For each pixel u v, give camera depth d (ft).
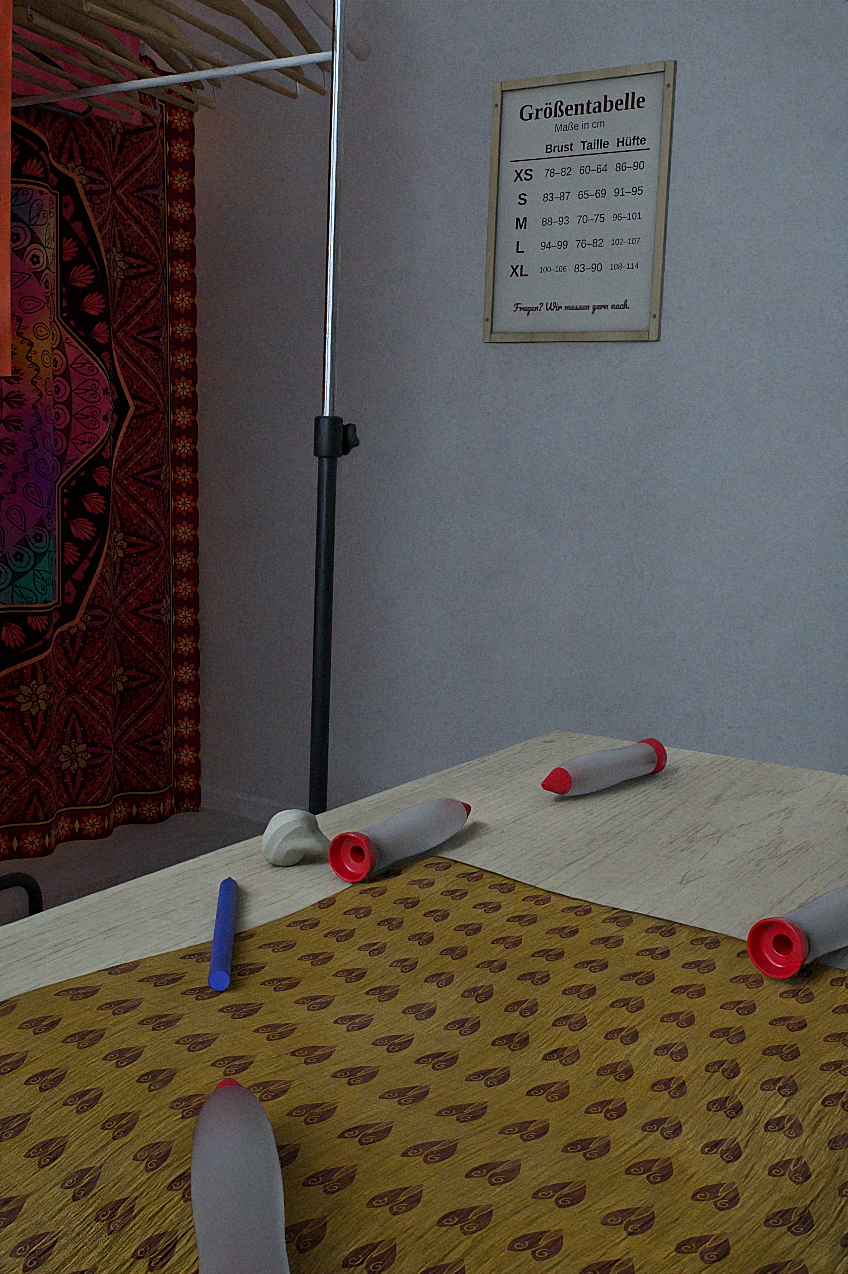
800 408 8.729
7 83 5.403
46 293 9.659
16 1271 1.027
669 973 1.673
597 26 9.212
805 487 8.761
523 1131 1.267
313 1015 1.509
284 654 11.192
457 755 10.383
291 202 10.712
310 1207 1.129
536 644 9.924
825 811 2.492
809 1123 1.305
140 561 10.791
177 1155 1.203
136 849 10.507
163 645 11.013
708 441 9.078
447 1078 1.370
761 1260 1.078
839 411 8.599
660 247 9.071
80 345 10.067
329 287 5.688
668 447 9.233
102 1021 1.471
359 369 10.521
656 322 9.137
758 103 8.683
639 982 1.641
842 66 8.386
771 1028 1.522
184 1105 1.294
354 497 10.663
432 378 10.177
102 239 10.046
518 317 9.721
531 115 9.514
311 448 10.841
